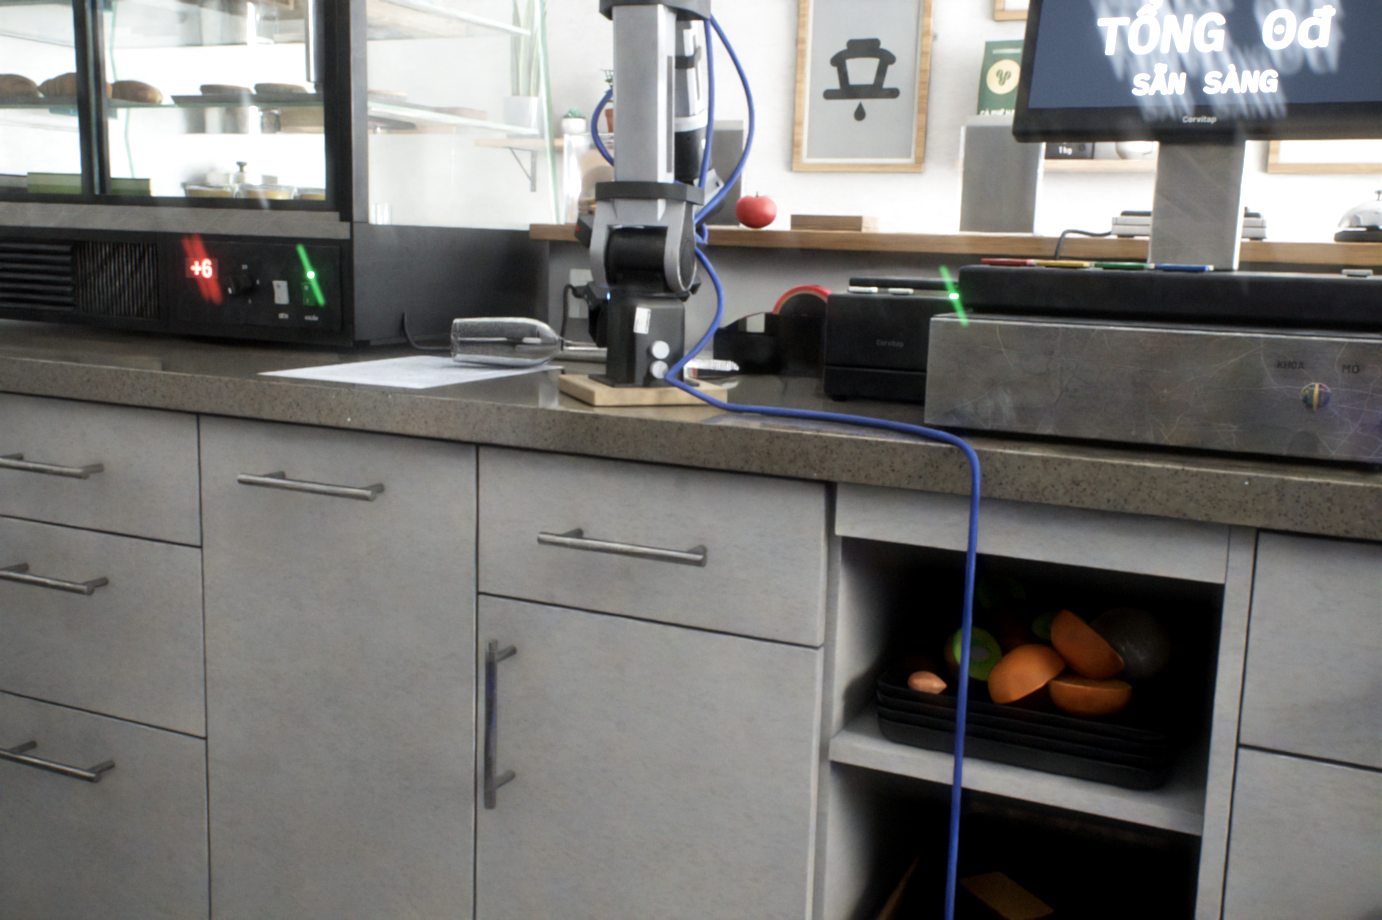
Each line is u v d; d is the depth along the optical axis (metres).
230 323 1.753
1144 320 1.162
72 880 1.636
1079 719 1.114
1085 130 1.265
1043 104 1.284
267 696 1.462
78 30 1.806
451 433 1.288
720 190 1.354
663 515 1.224
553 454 1.266
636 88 1.266
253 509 1.436
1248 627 1.041
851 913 1.312
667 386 1.295
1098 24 1.274
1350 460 1.012
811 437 1.131
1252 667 1.024
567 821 1.314
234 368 1.494
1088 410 1.088
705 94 4.236
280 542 1.425
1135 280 1.142
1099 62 1.268
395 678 1.383
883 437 1.115
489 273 1.927
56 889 1.651
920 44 3.919
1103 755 1.110
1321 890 1.025
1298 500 0.977
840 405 1.328
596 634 1.272
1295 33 1.201
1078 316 1.200
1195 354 1.048
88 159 1.830
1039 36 1.295
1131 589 1.723
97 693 1.575
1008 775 1.131
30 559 1.594
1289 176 3.563
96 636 1.564
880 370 1.363
